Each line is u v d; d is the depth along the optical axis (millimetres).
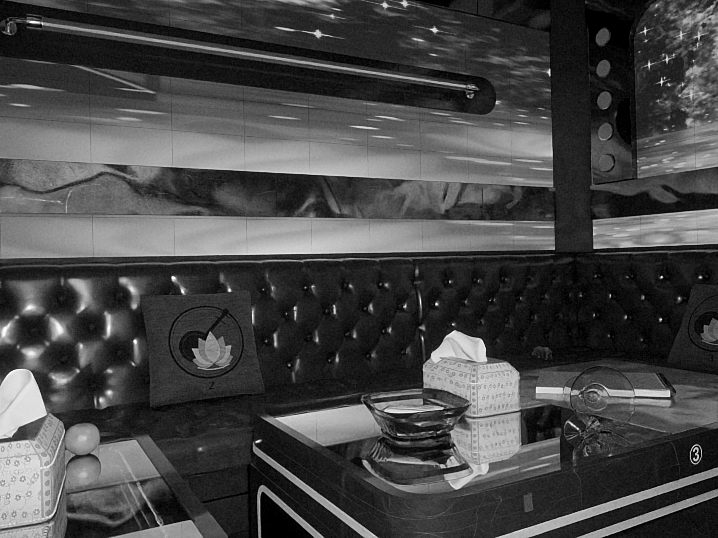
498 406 1281
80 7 2431
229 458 1824
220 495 1861
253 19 2783
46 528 756
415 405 1171
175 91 2608
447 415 1089
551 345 3403
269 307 2622
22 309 2174
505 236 3502
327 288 2765
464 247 3356
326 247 2947
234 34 2738
